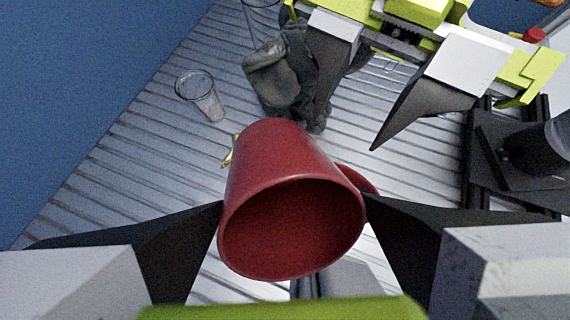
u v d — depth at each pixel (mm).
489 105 410
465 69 111
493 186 341
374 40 135
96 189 368
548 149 291
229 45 507
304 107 339
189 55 493
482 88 110
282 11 292
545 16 469
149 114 429
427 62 123
